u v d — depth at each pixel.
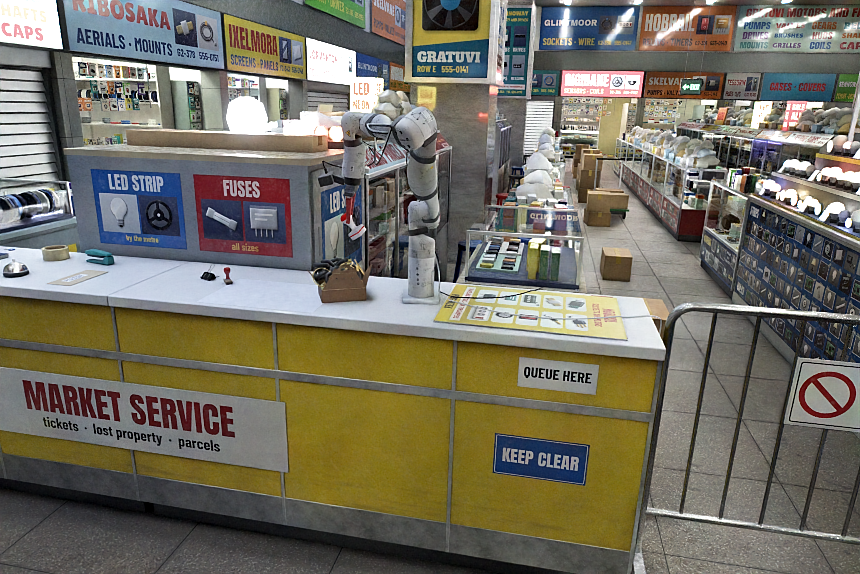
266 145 2.637
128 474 2.299
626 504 1.908
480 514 2.030
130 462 2.283
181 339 2.077
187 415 2.158
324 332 1.955
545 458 1.920
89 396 2.226
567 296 2.164
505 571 2.134
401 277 3.959
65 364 2.213
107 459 2.302
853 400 1.917
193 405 2.141
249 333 2.015
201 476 2.231
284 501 2.180
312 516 2.175
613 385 1.806
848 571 2.192
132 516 2.386
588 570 2.002
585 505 1.939
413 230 2.007
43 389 2.262
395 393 1.965
